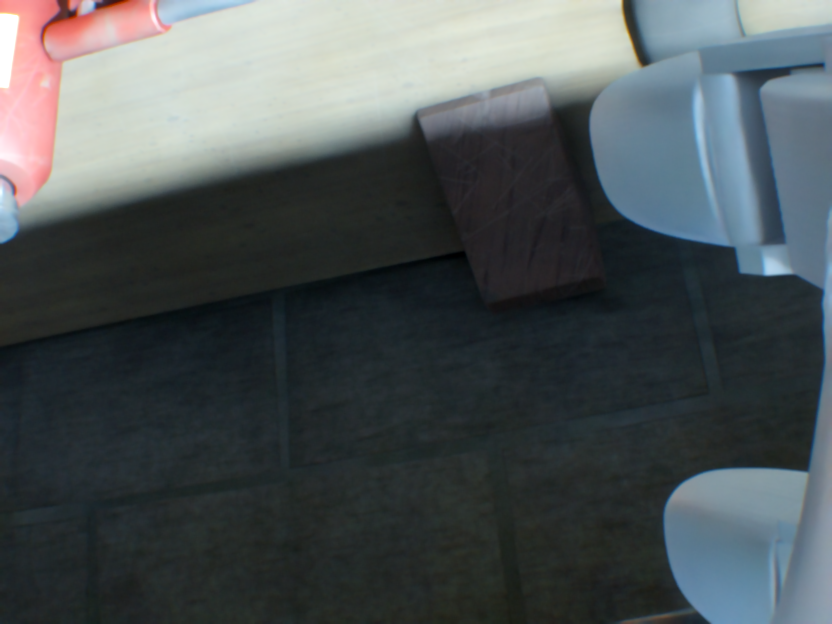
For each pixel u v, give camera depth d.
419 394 1.036
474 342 1.046
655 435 0.971
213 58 0.779
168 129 0.839
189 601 0.999
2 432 1.117
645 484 0.955
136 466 1.068
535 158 0.853
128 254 0.973
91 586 1.027
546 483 0.974
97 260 0.976
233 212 0.936
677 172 0.142
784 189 0.117
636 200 0.153
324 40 0.775
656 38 0.778
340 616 0.964
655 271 1.036
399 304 1.079
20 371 1.144
